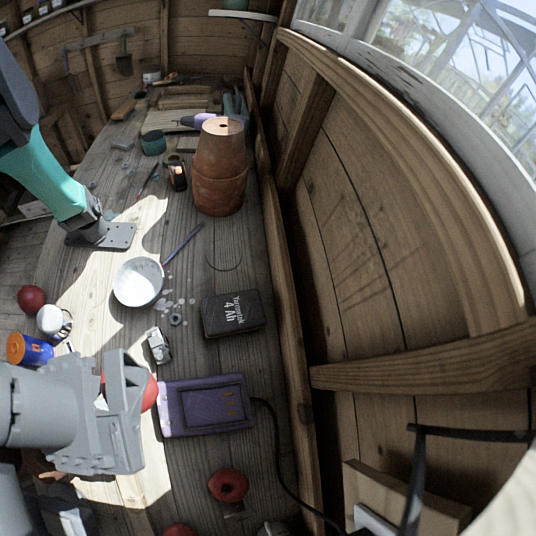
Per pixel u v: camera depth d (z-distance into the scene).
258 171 0.578
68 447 0.091
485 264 0.084
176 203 0.505
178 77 0.765
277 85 0.541
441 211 0.111
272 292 0.463
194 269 0.449
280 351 0.420
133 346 0.365
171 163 0.471
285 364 0.397
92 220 0.336
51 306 0.300
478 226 0.086
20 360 0.214
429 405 0.154
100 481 0.238
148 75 0.730
